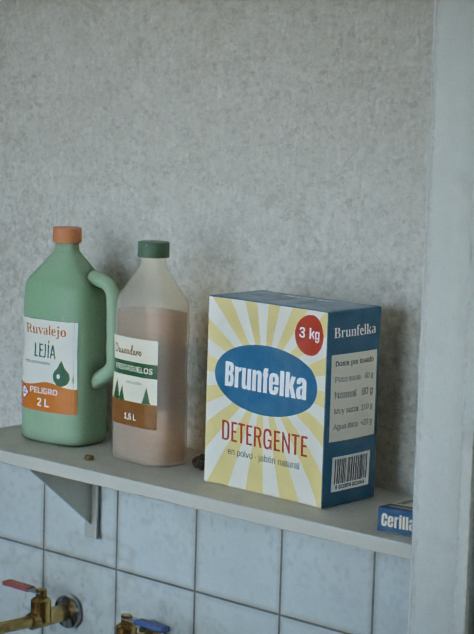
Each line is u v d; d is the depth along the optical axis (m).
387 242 2.216
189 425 2.457
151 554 2.524
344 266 2.262
